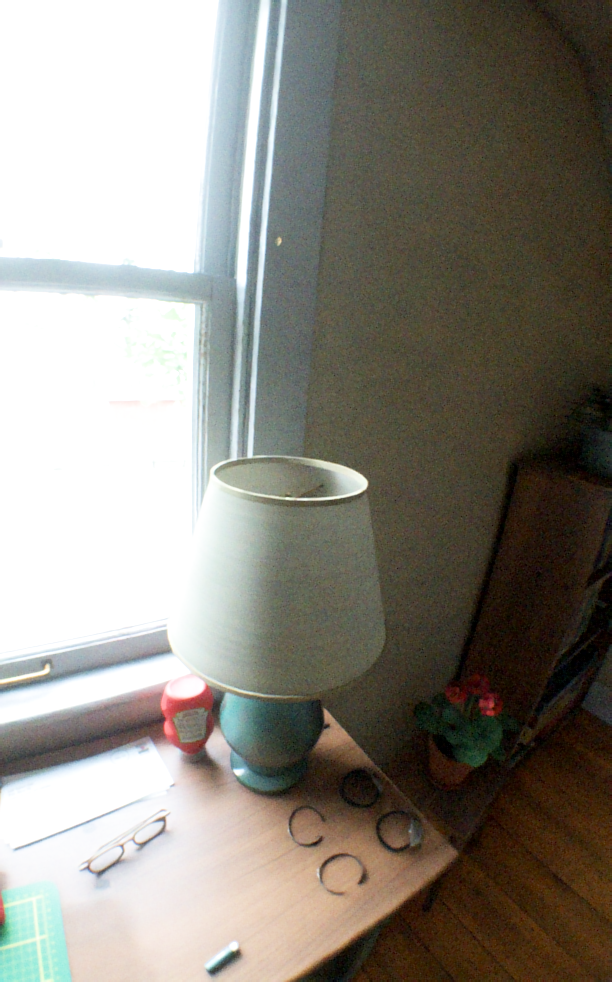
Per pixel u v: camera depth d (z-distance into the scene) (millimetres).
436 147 638
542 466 1022
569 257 968
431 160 642
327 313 638
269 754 504
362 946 593
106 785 531
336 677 408
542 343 1004
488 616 1189
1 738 535
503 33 623
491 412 962
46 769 540
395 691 1143
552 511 993
